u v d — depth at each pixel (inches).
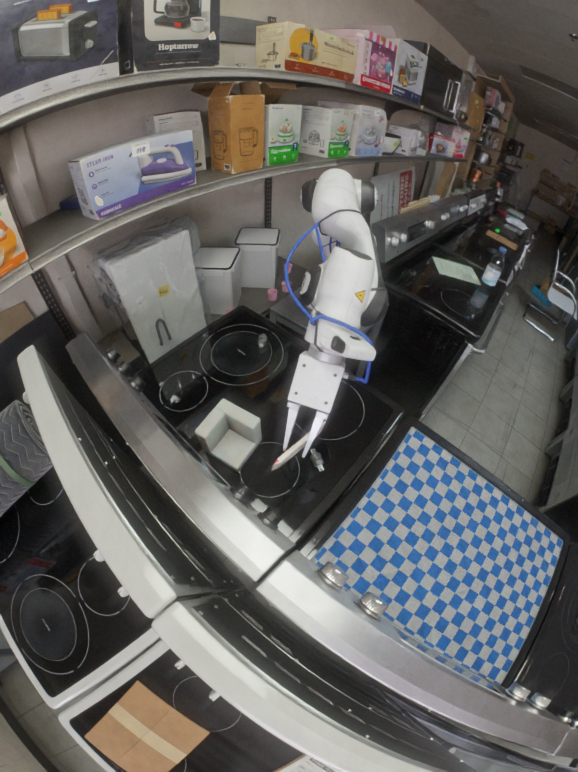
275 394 36.45
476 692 9.78
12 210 16.96
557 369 93.36
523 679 15.26
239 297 55.37
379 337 62.60
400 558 25.36
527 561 23.84
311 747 8.40
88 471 17.79
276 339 42.04
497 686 12.31
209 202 48.27
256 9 21.53
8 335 32.63
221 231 55.04
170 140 22.98
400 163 84.63
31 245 21.77
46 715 24.09
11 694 23.91
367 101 53.99
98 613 20.15
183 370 38.13
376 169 76.37
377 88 34.25
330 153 40.46
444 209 62.35
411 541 26.35
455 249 66.32
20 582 19.91
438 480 30.29
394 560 25.26
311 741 8.66
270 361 39.55
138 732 12.85
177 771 10.54
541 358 96.26
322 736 8.85
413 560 25.17
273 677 12.31
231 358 39.62
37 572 21.16
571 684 12.46
